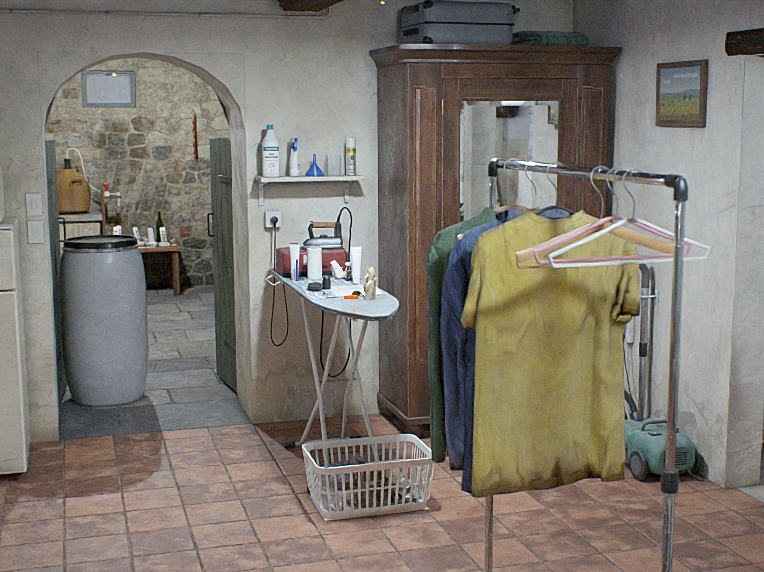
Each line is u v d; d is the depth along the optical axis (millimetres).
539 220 2653
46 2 5289
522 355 2687
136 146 10311
